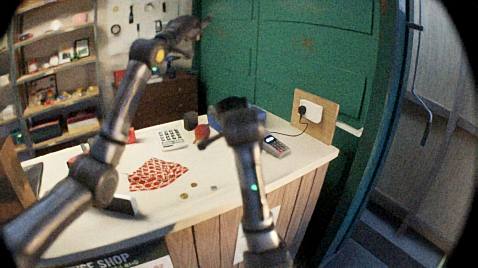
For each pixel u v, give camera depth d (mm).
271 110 1829
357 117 1168
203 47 2506
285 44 1513
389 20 613
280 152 905
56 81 1837
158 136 1000
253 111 454
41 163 731
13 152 397
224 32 2080
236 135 447
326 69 1271
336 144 1359
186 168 824
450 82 932
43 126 1703
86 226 528
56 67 1552
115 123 463
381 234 1523
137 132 1069
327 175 1457
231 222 786
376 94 772
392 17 596
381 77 731
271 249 462
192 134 1066
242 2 1738
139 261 612
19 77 1489
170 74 2281
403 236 1440
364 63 1048
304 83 1454
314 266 1293
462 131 907
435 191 1166
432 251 1180
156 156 888
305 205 1076
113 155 460
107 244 492
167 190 713
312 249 1489
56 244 439
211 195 704
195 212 635
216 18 2135
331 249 1296
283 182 806
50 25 1544
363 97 1115
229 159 890
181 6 2306
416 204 1273
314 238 1584
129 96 474
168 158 880
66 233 485
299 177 919
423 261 1128
